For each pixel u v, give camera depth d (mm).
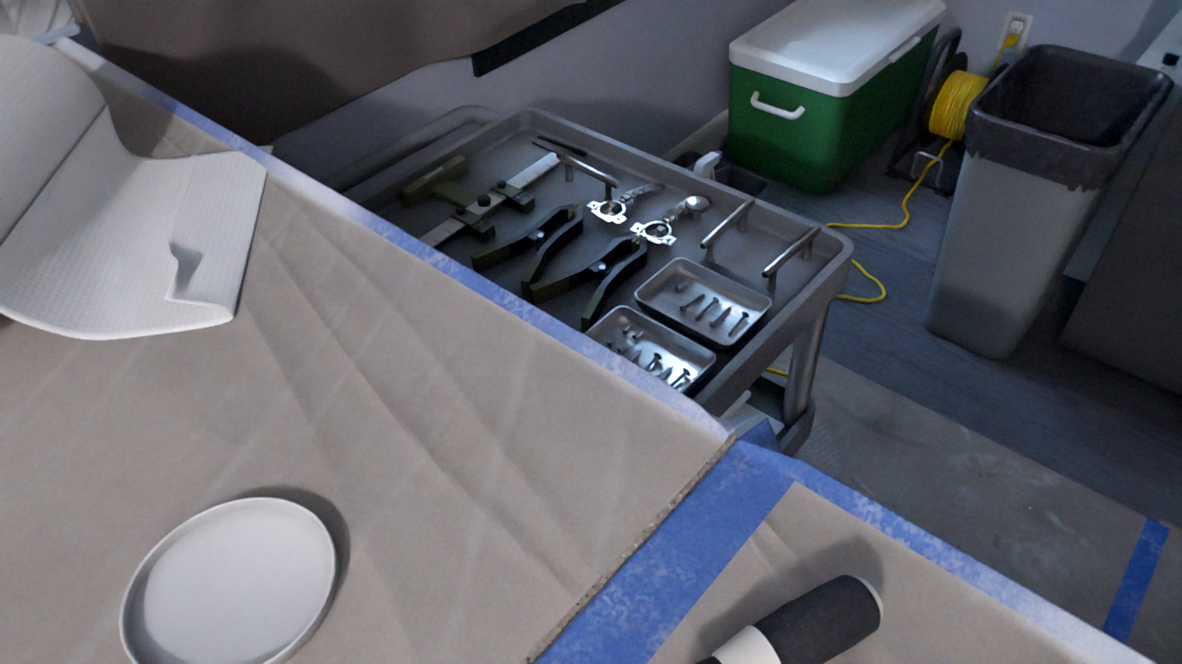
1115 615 1412
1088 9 2201
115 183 795
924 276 2063
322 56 1367
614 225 1079
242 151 847
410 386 605
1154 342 1624
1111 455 1651
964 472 1634
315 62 1362
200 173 822
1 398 611
